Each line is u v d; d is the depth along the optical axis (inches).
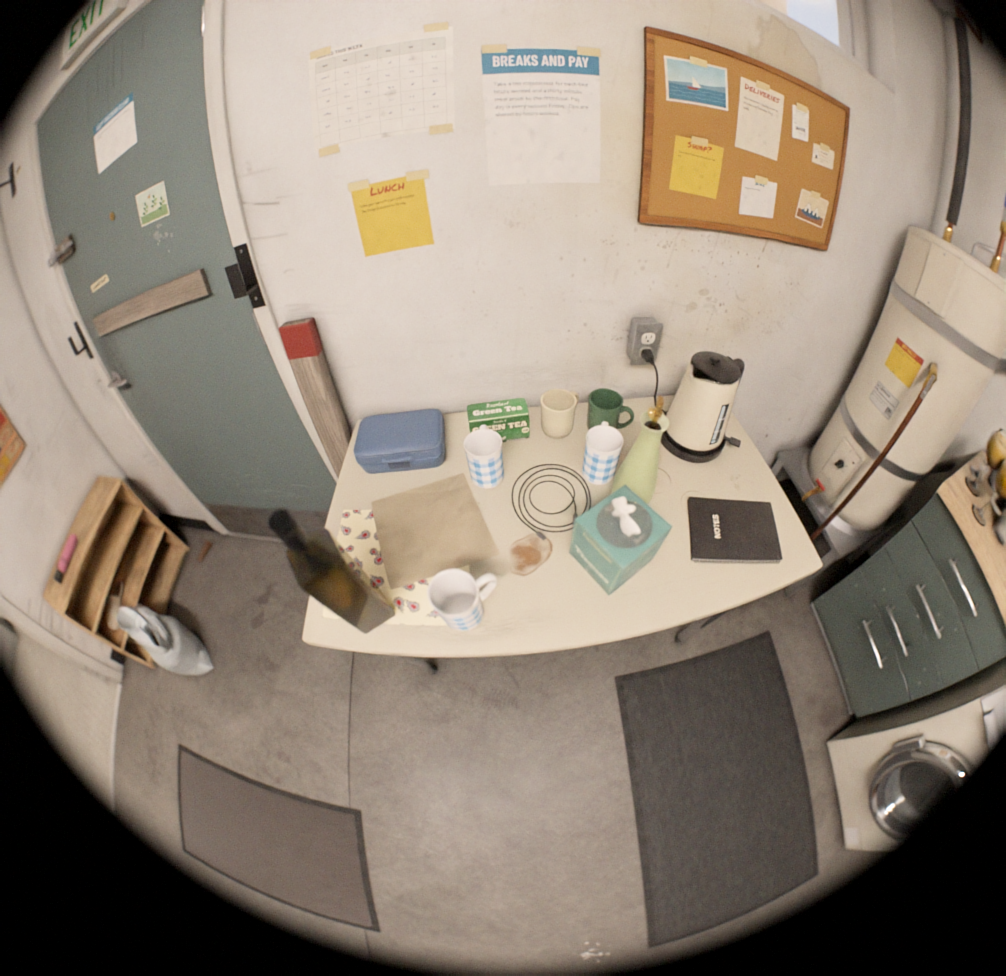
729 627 40.27
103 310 21.83
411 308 29.55
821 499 37.52
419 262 27.06
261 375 31.77
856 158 20.46
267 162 19.30
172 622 28.60
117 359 26.28
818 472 39.63
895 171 20.18
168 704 21.65
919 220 23.55
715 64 16.83
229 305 26.31
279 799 17.09
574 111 20.41
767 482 27.74
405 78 17.55
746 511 25.19
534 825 20.41
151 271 21.65
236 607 40.83
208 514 47.68
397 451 28.87
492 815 21.63
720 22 14.35
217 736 21.60
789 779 17.83
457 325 31.10
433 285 28.48
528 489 29.09
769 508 25.06
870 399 29.82
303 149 19.47
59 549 18.35
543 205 25.13
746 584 20.66
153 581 37.77
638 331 31.09
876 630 23.13
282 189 21.07
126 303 22.01
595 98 19.75
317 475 42.31
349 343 30.90
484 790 24.68
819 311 32.82
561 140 21.87
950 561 14.59
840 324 34.21
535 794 24.26
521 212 25.36
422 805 22.02
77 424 28.42
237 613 40.02
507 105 19.87
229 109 15.28
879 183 21.69
